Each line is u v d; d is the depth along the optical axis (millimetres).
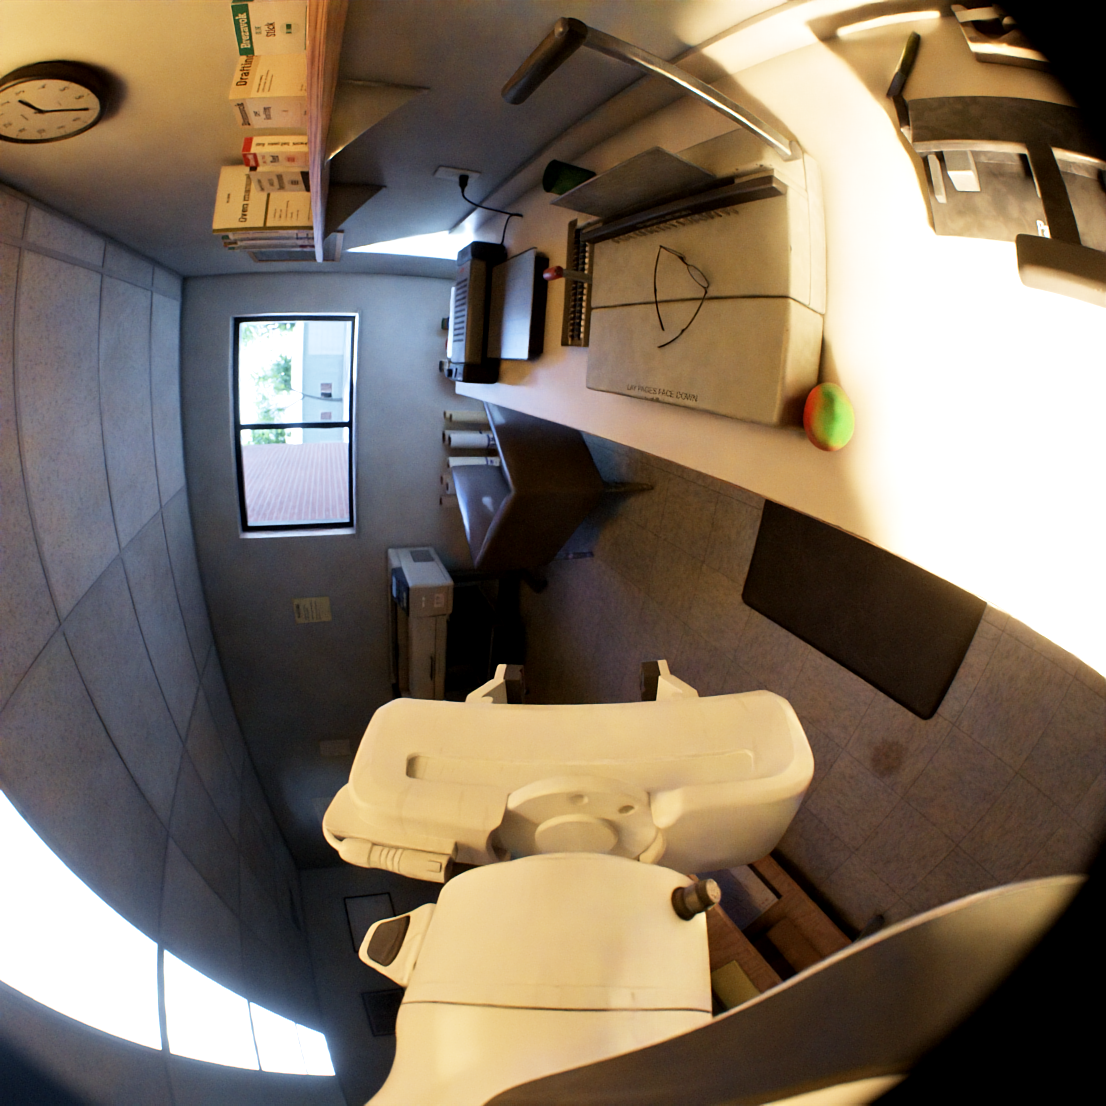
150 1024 400
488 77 576
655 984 52
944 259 229
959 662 644
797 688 1212
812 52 255
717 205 423
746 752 141
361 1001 2474
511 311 1185
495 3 362
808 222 352
